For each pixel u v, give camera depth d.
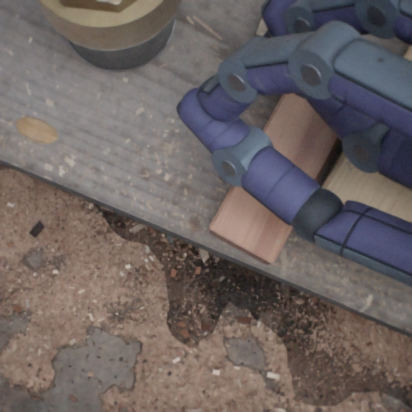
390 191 0.475
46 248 1.308
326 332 1.295
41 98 0.509
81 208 1.310
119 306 1.303
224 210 0.483
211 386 1.297
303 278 0.503
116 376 1.299
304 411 1.294
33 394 1.299
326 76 0.352
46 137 0.507
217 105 0.408
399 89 0.336
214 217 0.484
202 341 1.300
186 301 1.303
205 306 1.302
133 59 0.509
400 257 0.390
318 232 0.414
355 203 0.413
